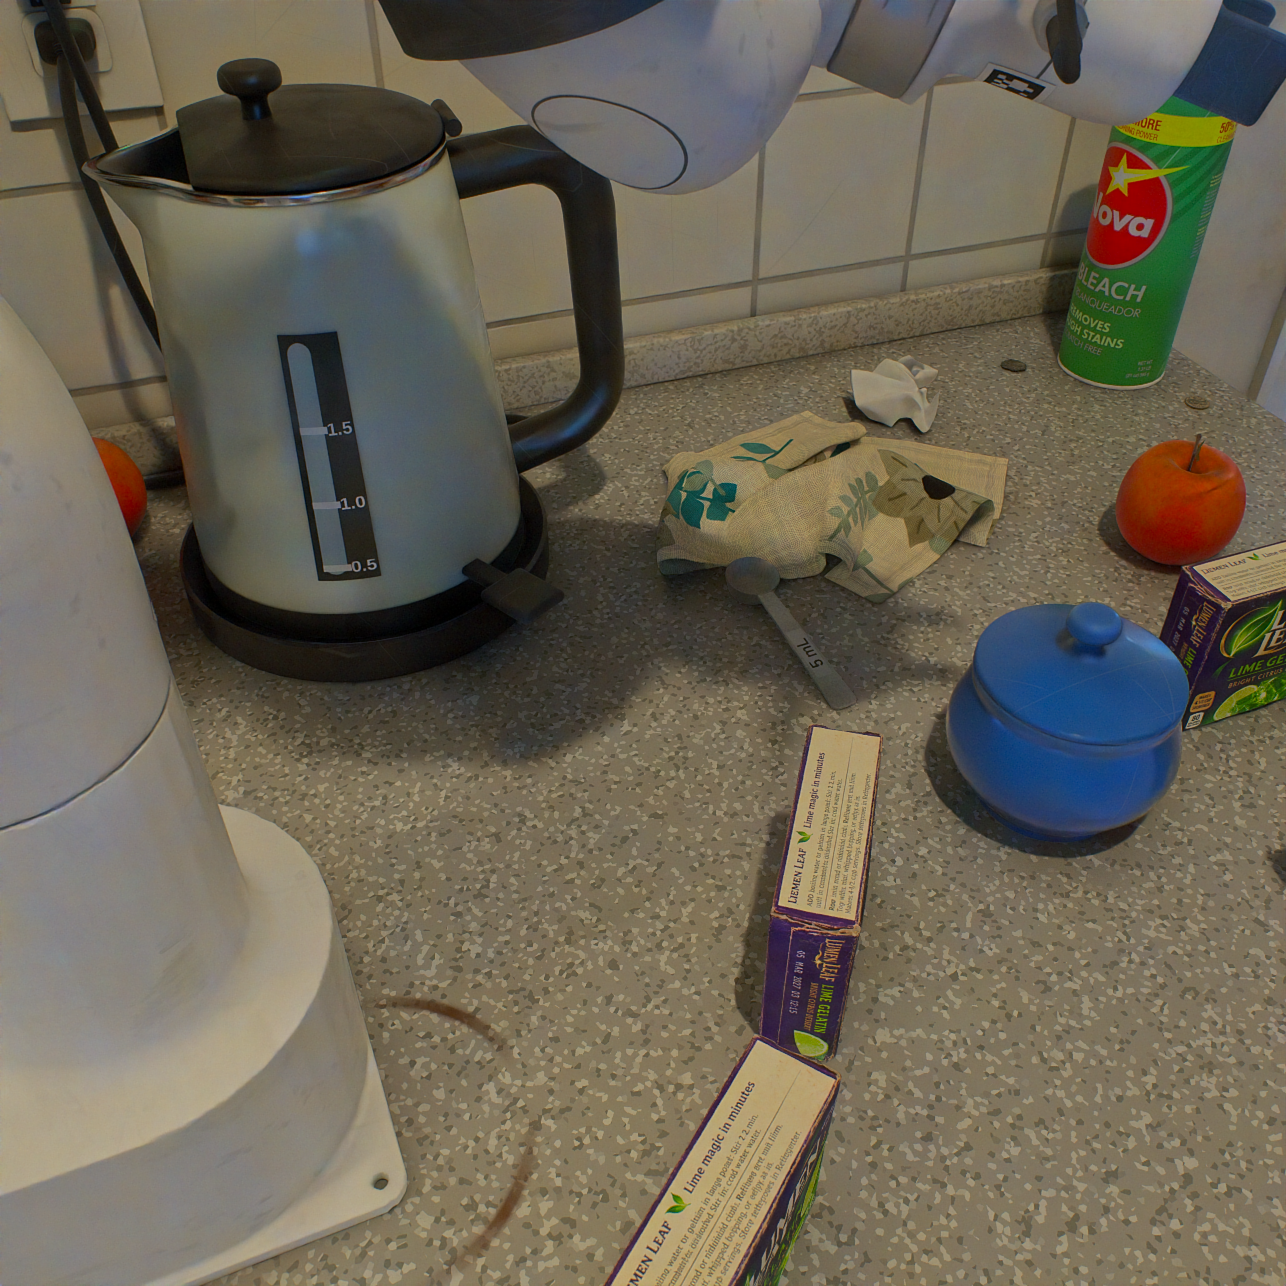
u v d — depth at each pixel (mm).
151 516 657
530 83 264
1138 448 705
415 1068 406
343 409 486
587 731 529
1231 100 290
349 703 543
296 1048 336
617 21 230
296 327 465
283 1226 361
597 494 671
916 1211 369
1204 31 269
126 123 585
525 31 235
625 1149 384
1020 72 284
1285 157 852
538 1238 363
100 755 266
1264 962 436
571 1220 367
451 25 243
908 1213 368
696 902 458
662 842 481
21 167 581
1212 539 586
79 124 513
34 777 256
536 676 556
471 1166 380
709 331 757
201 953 320
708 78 255
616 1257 359
